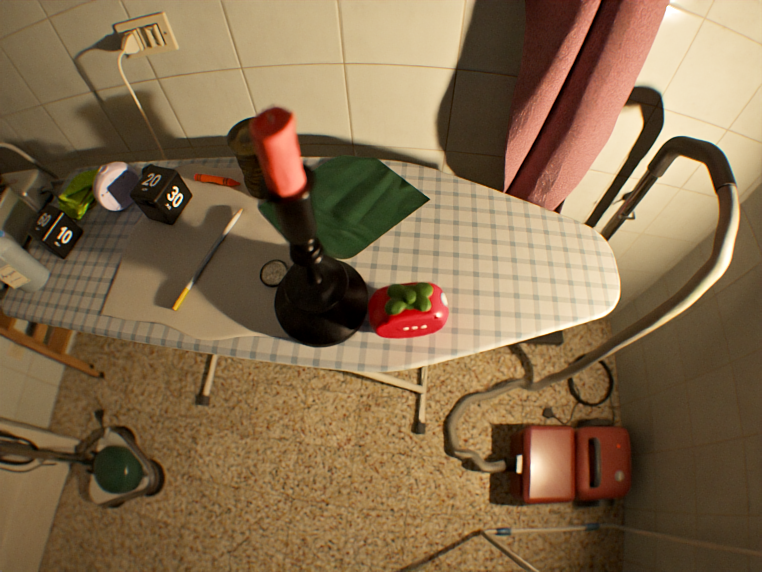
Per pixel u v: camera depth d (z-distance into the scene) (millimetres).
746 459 630
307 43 549
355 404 1302
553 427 1081
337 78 615
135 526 1056
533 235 568
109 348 1369
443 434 1256
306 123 715
